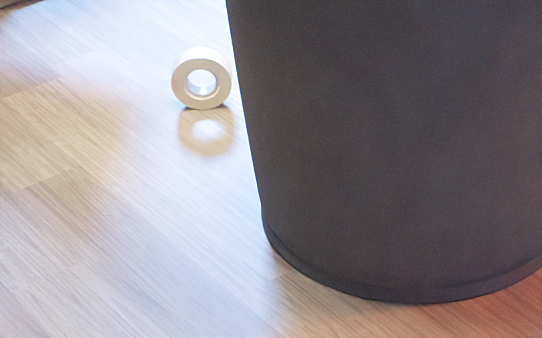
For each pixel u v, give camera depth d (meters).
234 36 0.886
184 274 0.966
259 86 0.875
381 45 0.792
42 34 1.267
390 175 0.857
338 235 0.909
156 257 0.982
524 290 0.948
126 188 1.056
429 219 0.881
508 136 0.849
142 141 1.112
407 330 0.913
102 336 0.911
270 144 0.902
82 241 0.999
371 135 0.838
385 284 0.928
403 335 0.909
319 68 0.819
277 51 0.835
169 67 1.213
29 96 1.173
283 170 0.906
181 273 0.967
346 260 0.922
